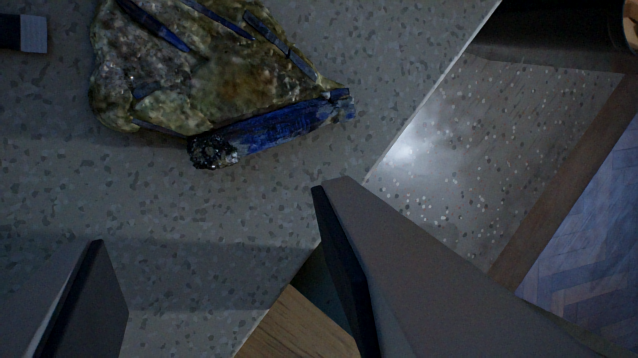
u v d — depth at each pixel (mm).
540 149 1497
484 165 1424
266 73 229
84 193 220
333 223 84
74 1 207
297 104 238
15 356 64
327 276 284
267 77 230
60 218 218
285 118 235
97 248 92
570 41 943
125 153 224
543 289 1596
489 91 1390
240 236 251
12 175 208
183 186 236
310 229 266
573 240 1614
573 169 1549
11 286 215
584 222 1620
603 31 872
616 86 1579
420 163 1339
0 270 212
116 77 205
